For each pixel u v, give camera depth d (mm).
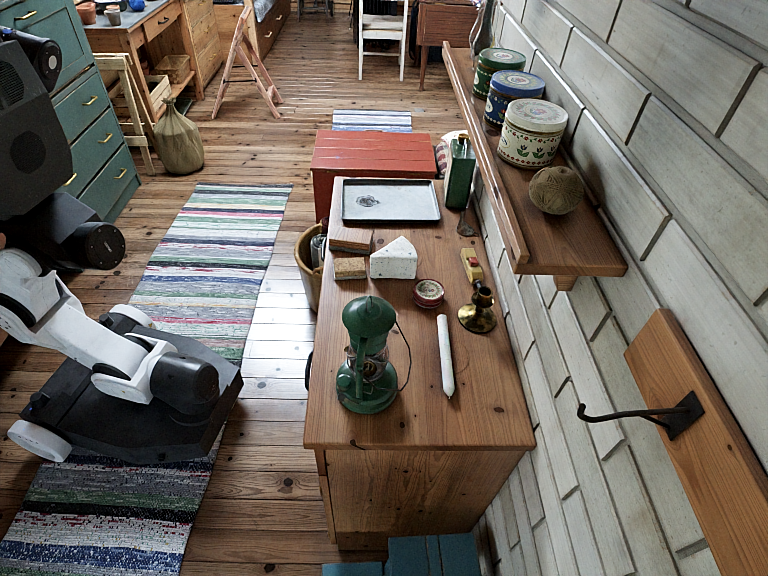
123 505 1376
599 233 538
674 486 411
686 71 405
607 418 378
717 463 340
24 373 1703
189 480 1443
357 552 1319
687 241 407
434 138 3215
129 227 2368
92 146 2153
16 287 1139
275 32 4716
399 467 847
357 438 747
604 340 548
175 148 2617
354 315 656
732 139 352
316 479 1470
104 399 1453
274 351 1832
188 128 2594
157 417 1417
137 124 2525
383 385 773
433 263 1066
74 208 988
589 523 573
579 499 598
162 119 2537
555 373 690
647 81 475
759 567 294
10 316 1183
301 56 4364
